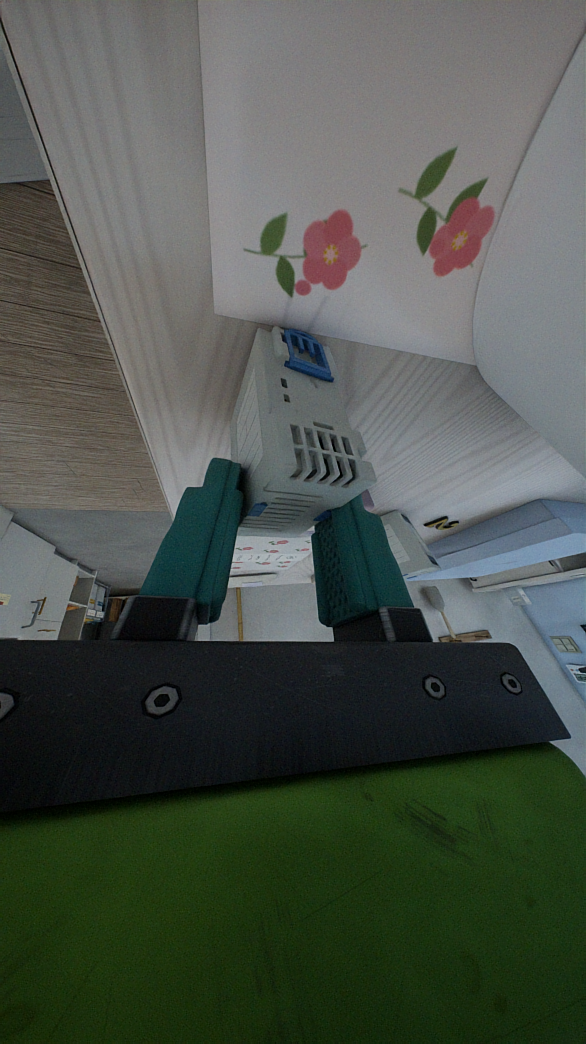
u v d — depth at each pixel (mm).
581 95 56
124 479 1222
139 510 1514
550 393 85
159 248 77
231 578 495
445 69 56
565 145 60
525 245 74
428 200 74
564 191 62
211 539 66
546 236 68
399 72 56
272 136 62
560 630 1608
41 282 551
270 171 66
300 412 80
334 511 90
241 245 78
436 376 130
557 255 67
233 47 52
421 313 102
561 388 79
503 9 51
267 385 80
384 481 224
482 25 53
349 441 78
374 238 80
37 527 1569
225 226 74
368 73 56
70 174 64
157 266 81
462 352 119
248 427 99
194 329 98
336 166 67
